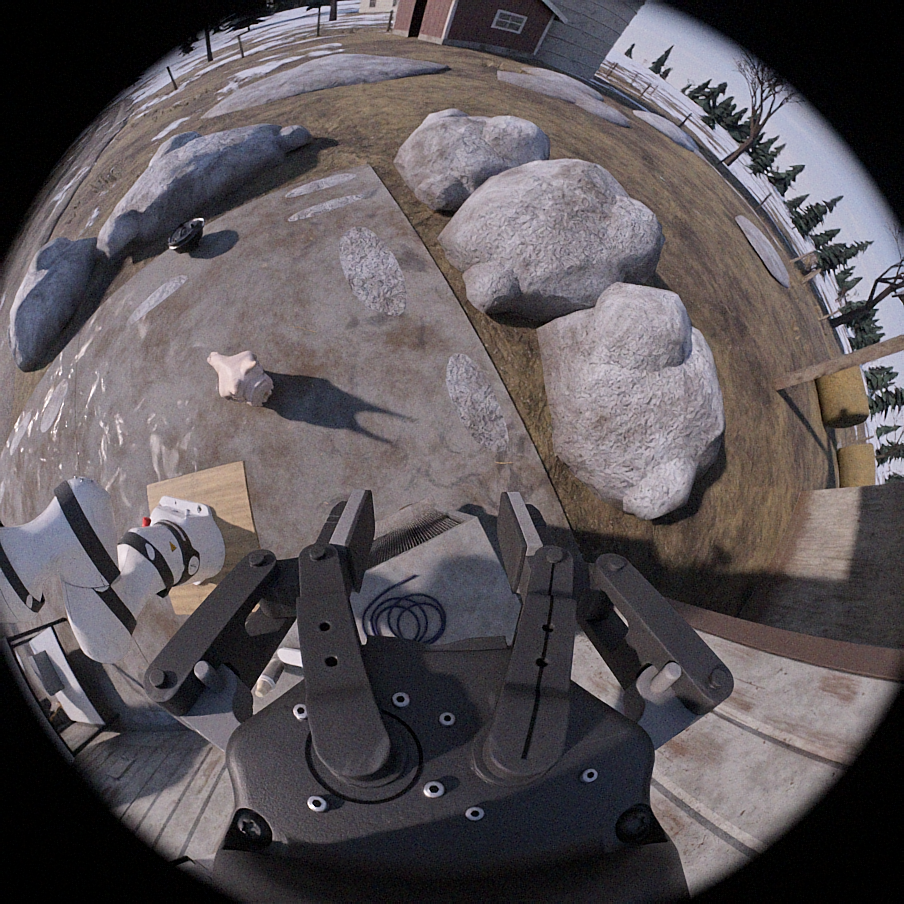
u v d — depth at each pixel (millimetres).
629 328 1080
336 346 1327
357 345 1349
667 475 1209
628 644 64
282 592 73
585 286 1322
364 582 566
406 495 1328
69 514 128
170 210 971
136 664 802
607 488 1395
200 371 1156
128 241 867
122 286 989
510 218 1147
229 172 1075
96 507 172
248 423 1203
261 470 1198
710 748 280
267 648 65
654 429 1196
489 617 610
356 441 1306
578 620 88
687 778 245
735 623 575
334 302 1345
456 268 1518
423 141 1255
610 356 1168
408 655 55
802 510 2117
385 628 563
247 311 1239
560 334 1391
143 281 1050
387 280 1411
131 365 1028
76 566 124
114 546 198
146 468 1030
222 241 1217
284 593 74
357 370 1338
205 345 1171
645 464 1236
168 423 1089
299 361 1283
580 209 1035
